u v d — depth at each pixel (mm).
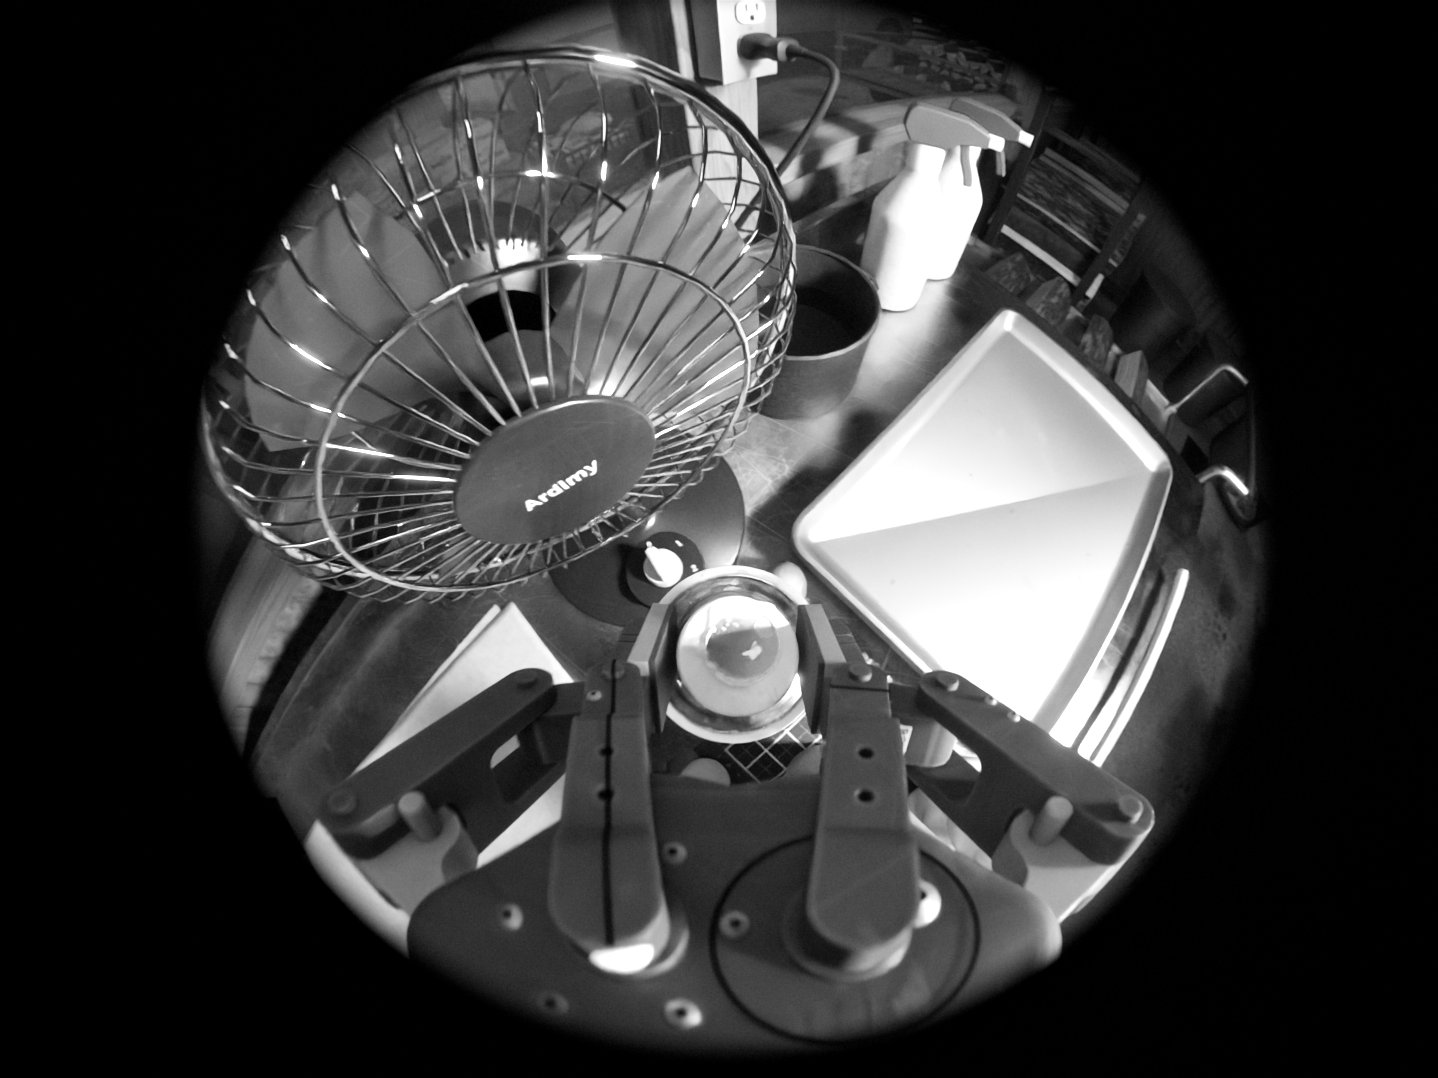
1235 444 1091
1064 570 367
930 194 335
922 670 328
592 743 59
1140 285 1217
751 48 208
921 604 368
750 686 108
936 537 387
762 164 115
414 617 403
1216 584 1142
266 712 407
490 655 382
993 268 833
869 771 53
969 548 381
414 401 136
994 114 262
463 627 398
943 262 478
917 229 366
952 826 231
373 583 336
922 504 398
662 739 358
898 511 397
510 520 146
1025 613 357
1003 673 342
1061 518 384
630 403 136
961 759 80
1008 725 65
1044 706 324
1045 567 369
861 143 458
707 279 162
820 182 592
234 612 269
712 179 136
